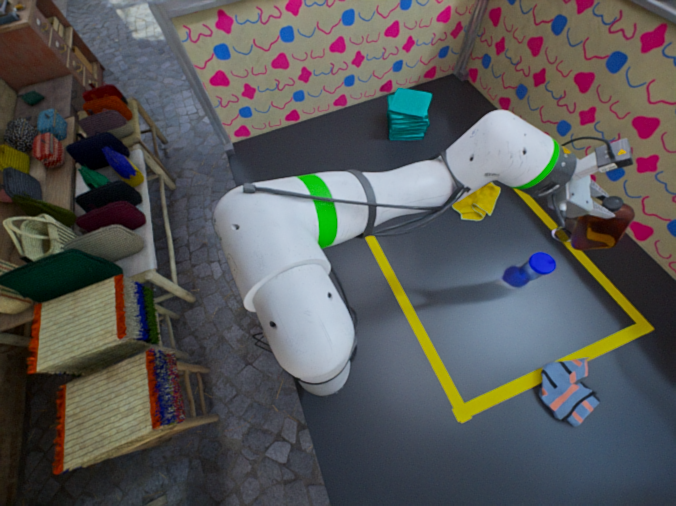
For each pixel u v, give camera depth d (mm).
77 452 1024
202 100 1113
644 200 952
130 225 1591
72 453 1024
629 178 970
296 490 1416
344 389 853
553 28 1023
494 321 920
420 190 532
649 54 816
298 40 1101
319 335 301
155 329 1387
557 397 797
